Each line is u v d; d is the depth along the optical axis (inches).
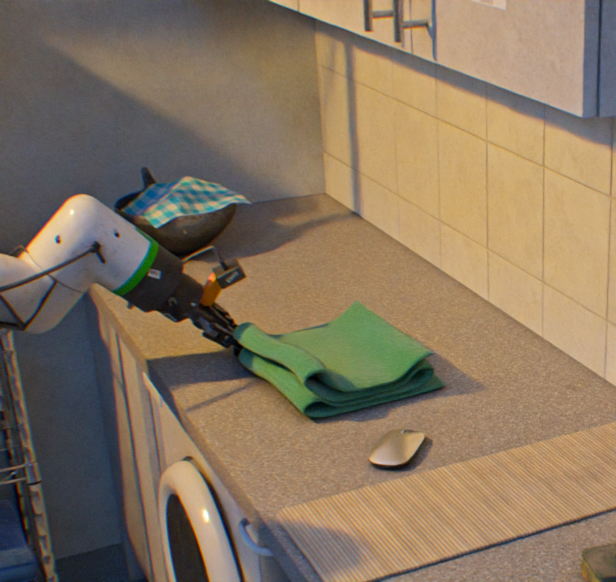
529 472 66.35
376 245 101.52
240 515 78.18
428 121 92.88
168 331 84.10
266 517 62.08
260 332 76.14
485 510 62.65
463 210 90.80
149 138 105.41
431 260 97.68
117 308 87.84
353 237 103.36
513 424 71.98
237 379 77.14
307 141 112.78
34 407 108.76
